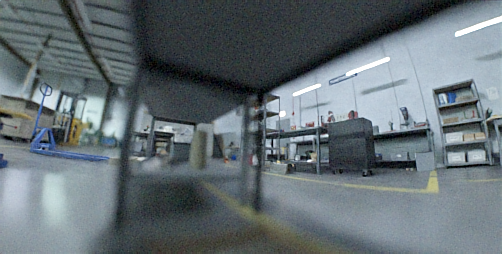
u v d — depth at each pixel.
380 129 3.869
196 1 0.355
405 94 3.394
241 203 0.891
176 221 0.605
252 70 0.705
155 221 0.568
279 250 0.427
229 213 0.774
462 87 2.246
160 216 0.628
